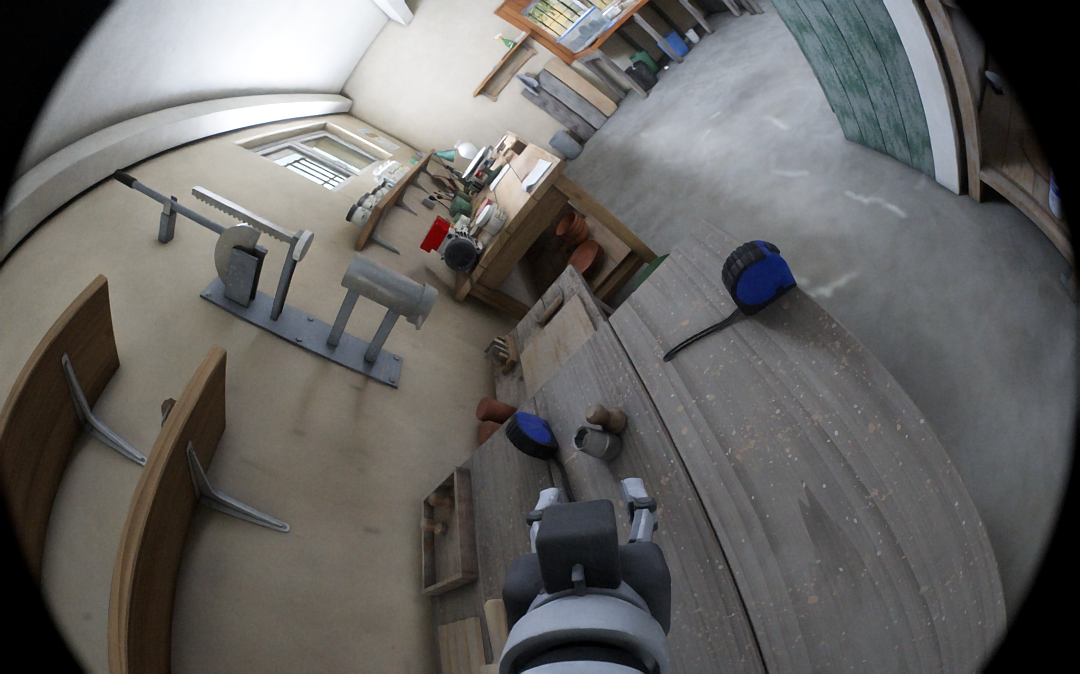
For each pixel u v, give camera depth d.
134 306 0.395
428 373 0.989
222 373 0.379
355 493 0.590
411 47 2.319
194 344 0.500
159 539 0.190
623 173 2.289
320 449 0.600
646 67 2.386
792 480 0.196
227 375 0.532
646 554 0.097
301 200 1.130
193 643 0.179
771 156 1.216
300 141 1.699
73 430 0.163
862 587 0.113
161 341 0.431
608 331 0.443
